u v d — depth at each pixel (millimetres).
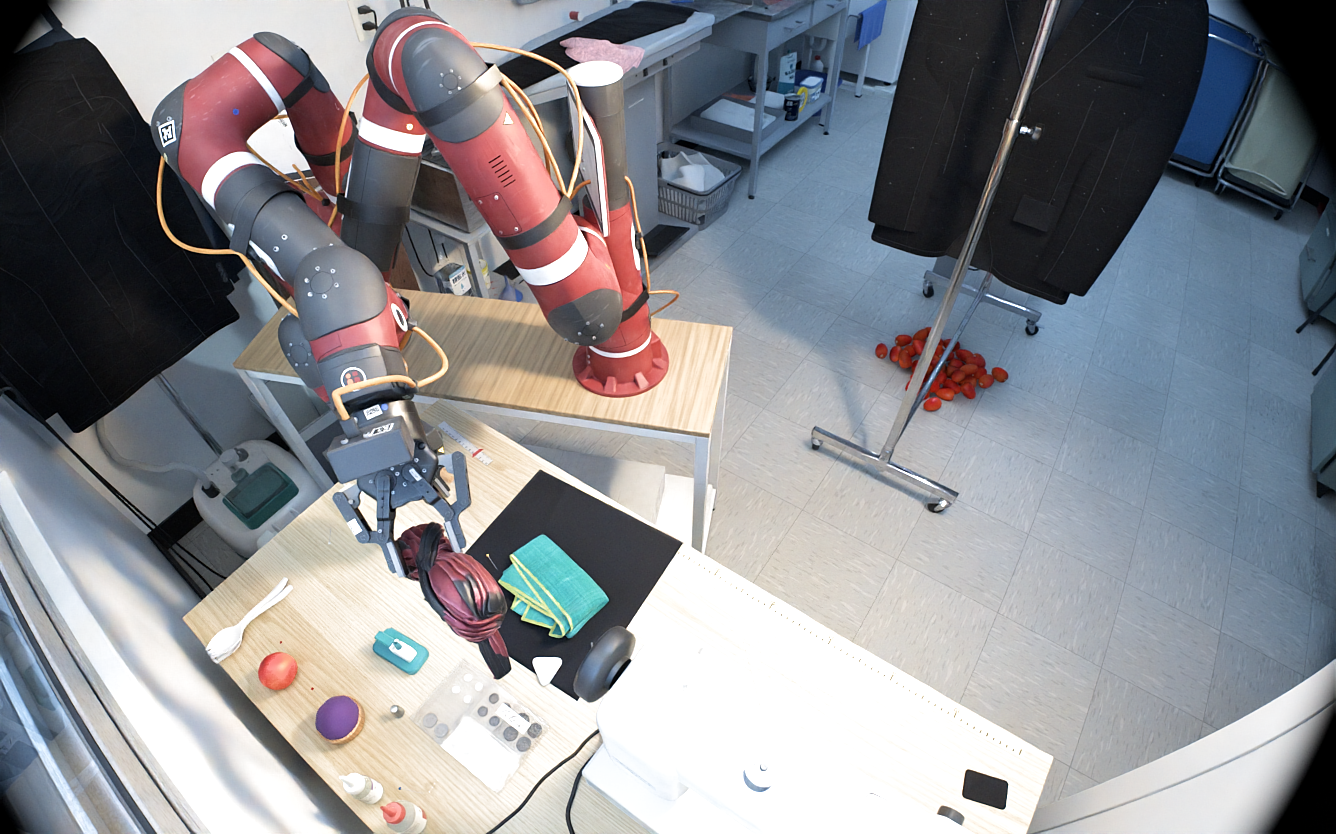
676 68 3090
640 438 2217
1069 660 1657
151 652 830
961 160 1372
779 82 3388
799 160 3426
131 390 1399
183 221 1339
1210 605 1722
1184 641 1661
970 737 861
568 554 1075
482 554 1081
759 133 2914
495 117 724
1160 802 620
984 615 1757
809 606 1801
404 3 1737
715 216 3040
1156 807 622
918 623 1754
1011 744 850
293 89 826
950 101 1295
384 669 958
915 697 902
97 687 597
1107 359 2387
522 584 1028
